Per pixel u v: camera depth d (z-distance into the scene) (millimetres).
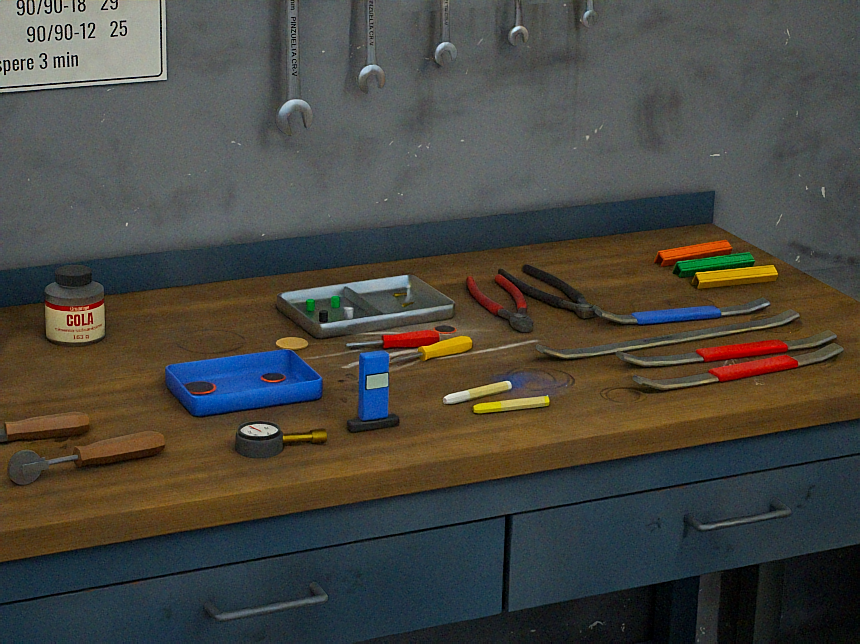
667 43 3065
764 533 2581
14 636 2197
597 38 3013
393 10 2866
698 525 2495
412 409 2468
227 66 2791
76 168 2749
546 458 2393
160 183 2805
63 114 2718
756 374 2595
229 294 2825
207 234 2857
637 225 3128
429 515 2362
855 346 2705
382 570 2363
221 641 2304
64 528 2168
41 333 2668
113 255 2810
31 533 2154
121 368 2564
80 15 2681
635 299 2851
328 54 2847
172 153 2798
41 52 2675
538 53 2981
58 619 2212
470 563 2411
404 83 2908
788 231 3266
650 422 2451
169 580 2253
